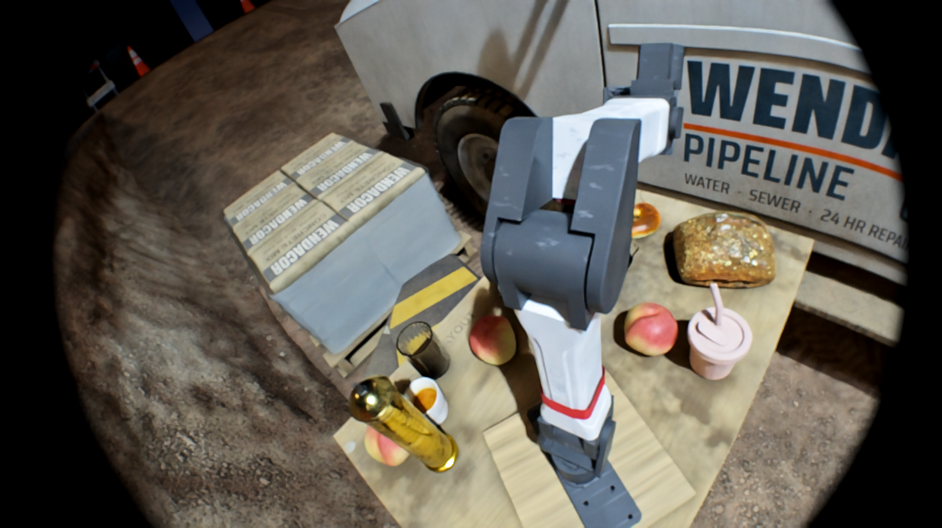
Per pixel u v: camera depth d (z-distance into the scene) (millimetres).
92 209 2025
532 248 244
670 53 412
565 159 268
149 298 1586
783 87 712
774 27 648
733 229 588
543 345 303
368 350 1775
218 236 2839
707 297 618
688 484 437
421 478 556
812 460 963
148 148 3995
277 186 1993
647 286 670
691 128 933
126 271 1656
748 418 1119
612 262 228
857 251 811
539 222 250
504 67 1240
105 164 3158
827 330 1205
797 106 715
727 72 777
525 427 554
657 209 790
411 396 610
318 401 1534
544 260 239
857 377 1058
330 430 1377
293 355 1839
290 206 1774
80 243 1442
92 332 1057
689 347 571
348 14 1654
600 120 228
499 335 613
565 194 279
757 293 592
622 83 984
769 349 526
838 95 636
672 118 386
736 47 723
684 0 736
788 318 1289
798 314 1284
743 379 511
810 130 726
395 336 1414
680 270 632
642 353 589
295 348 1907
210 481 909
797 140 761
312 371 1762
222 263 2633
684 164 1021
